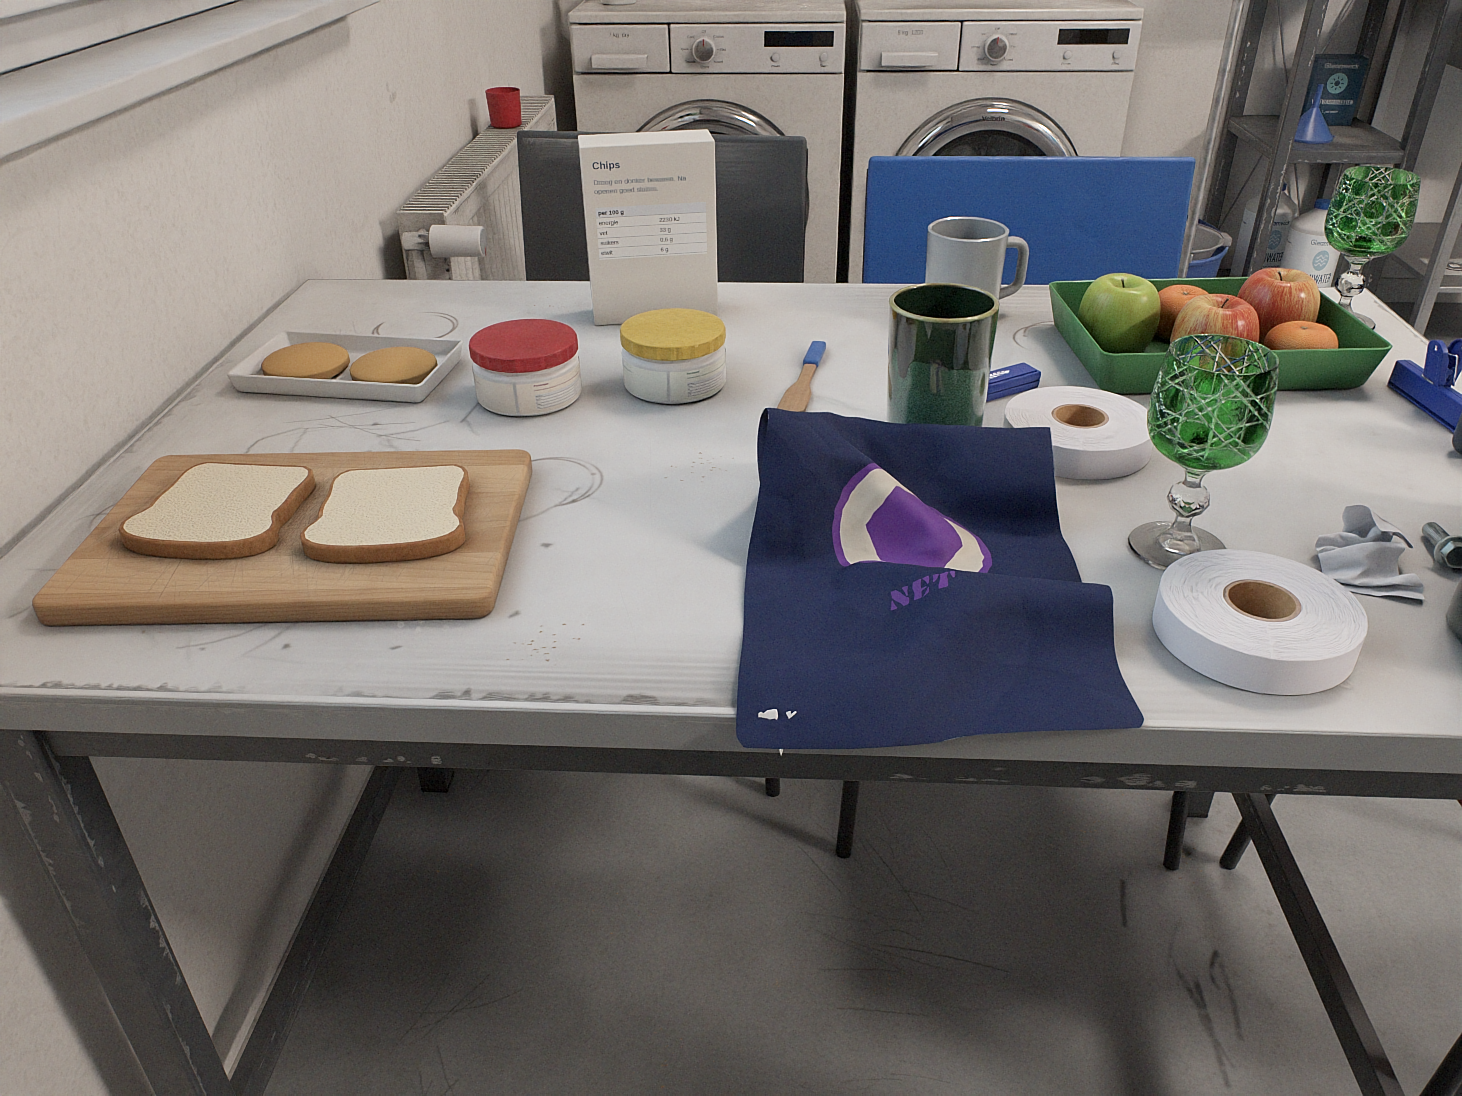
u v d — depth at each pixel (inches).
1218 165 120.56
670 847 61.45
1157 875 59.43
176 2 46.23
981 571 30.52
